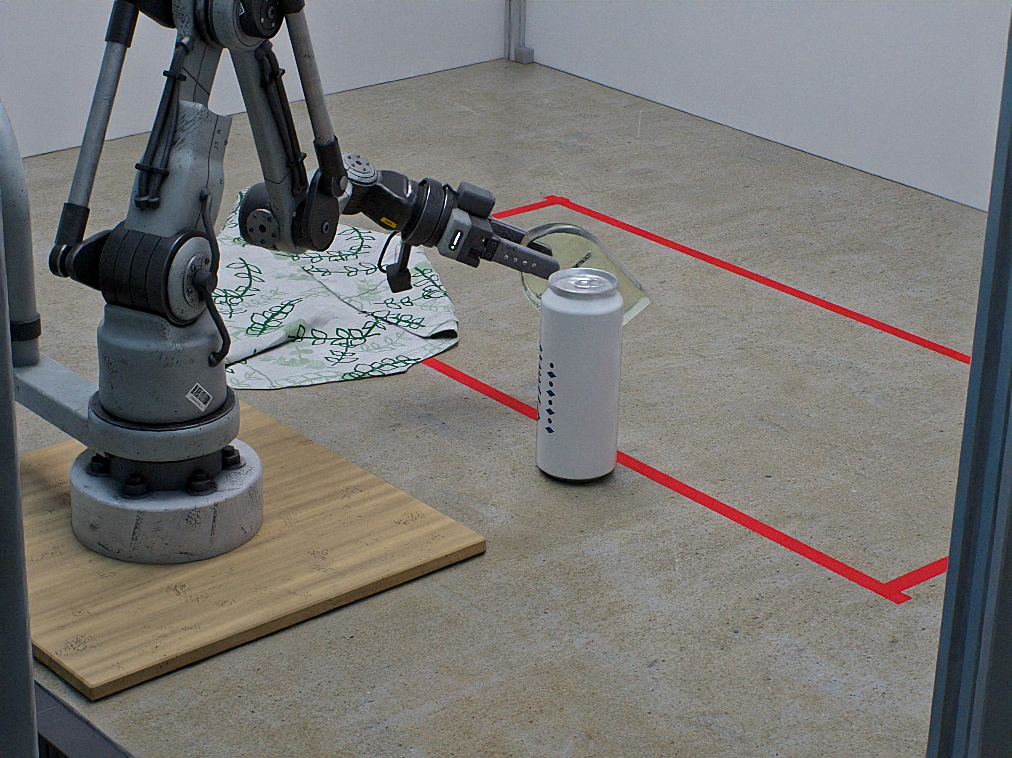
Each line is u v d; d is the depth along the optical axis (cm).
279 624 160.7
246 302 217.4
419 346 209.3
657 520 178.4
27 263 174.7
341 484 179.8
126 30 163.3
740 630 162.8
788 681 156.5
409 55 290.1
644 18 281.6
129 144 263.0
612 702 153.4
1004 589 86.6
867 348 211.8
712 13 272.4
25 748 28.8
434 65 293.4
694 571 170.8
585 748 148.1
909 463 189.1
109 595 162.5
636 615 164.4
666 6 278.1
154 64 265.0
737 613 165.0
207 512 166.4
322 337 210.3
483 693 154.1
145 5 163.6
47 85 256.5
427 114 276.7
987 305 83.4
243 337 209.3
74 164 255.8
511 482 184.0
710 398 200.3
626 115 278.4
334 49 281.8
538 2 295.9
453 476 184.7
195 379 164.9
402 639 160.5
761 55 268.0
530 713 151.9
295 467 182.5
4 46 251.3
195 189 163.4
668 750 148.2
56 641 156.4
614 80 288.5
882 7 252.3
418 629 161.8
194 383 165.0
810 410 198.5
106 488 168.0
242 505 168.8
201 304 164.6
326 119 171.7
